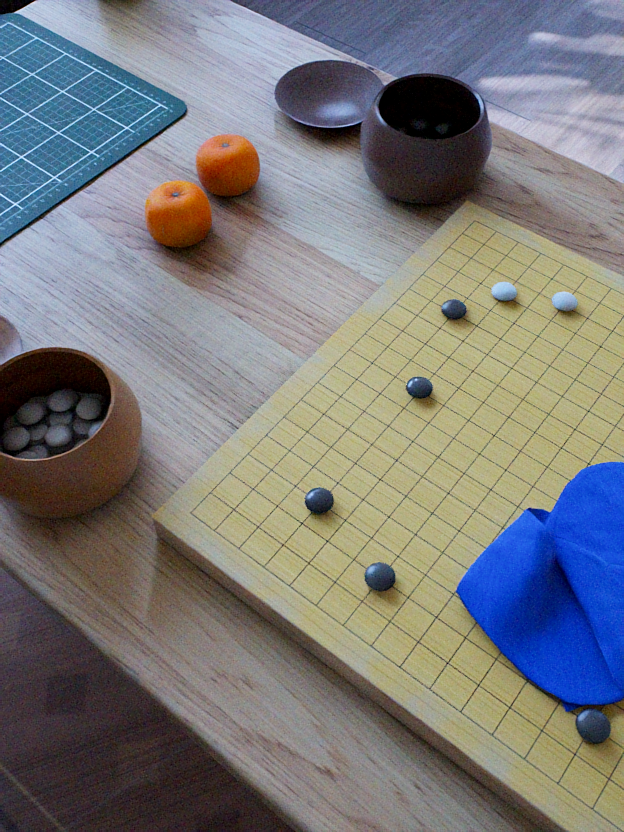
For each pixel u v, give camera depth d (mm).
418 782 547
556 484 634
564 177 869
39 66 976
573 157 1581
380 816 536
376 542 608
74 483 606
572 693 543
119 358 742
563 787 516
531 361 698
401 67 1740
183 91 953
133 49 998
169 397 718
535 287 744
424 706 544
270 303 776
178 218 781
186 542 610
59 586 624
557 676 549
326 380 689
